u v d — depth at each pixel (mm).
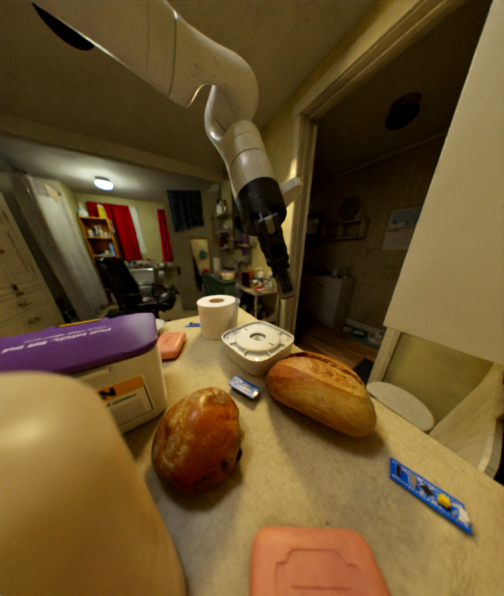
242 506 144
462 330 200
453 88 1028
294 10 695
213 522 135
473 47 820
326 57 860
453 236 192
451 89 1034
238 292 1573
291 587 96
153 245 3742
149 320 236
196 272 2813
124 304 1691
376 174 1823
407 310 242
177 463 140
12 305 1233
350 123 1313
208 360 333
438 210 199
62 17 162
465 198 180
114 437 57
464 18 718
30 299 1409
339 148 1635
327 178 2282
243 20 725
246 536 128
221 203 2223
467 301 193
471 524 134
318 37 783
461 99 171
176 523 135
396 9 614
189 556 120
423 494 149
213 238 2581
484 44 155
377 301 2054
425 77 963
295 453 181
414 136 1461
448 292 204
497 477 238
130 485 58
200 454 143
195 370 306
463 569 115
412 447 187
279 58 868
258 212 211
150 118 1266
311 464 172
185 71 196
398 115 1117
